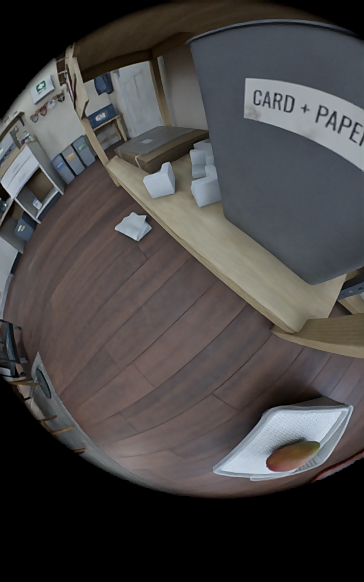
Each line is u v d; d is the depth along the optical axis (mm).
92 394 231
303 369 320
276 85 63
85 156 1073
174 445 156
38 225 819
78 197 852
